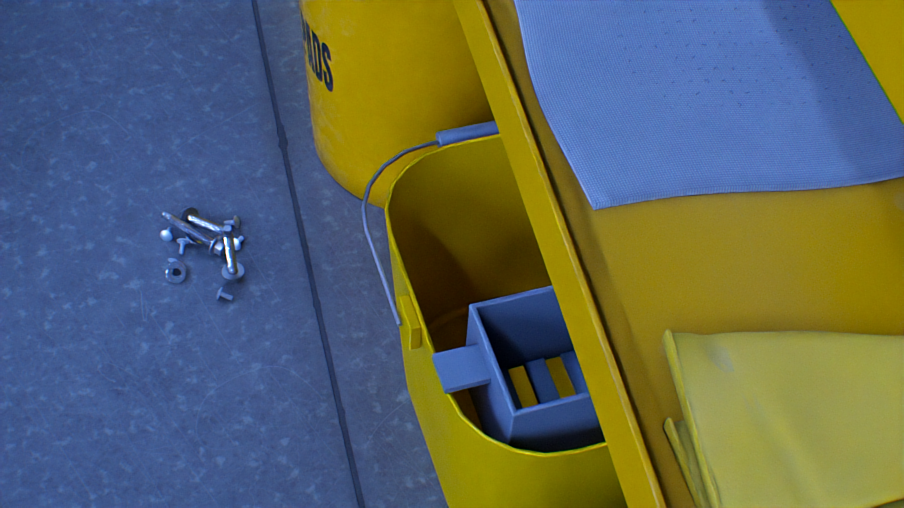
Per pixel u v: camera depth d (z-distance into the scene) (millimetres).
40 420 1504
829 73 744
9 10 1926
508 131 727
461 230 1521
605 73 733
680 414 607
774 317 642
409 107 1552
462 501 1377
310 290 1635
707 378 600
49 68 1853
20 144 1762
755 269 660
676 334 617
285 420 1522
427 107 1550
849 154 704
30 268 1637
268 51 1886
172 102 1819
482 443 1220
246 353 1575
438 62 1491
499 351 1329
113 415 1514
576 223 673
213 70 1859
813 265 663
